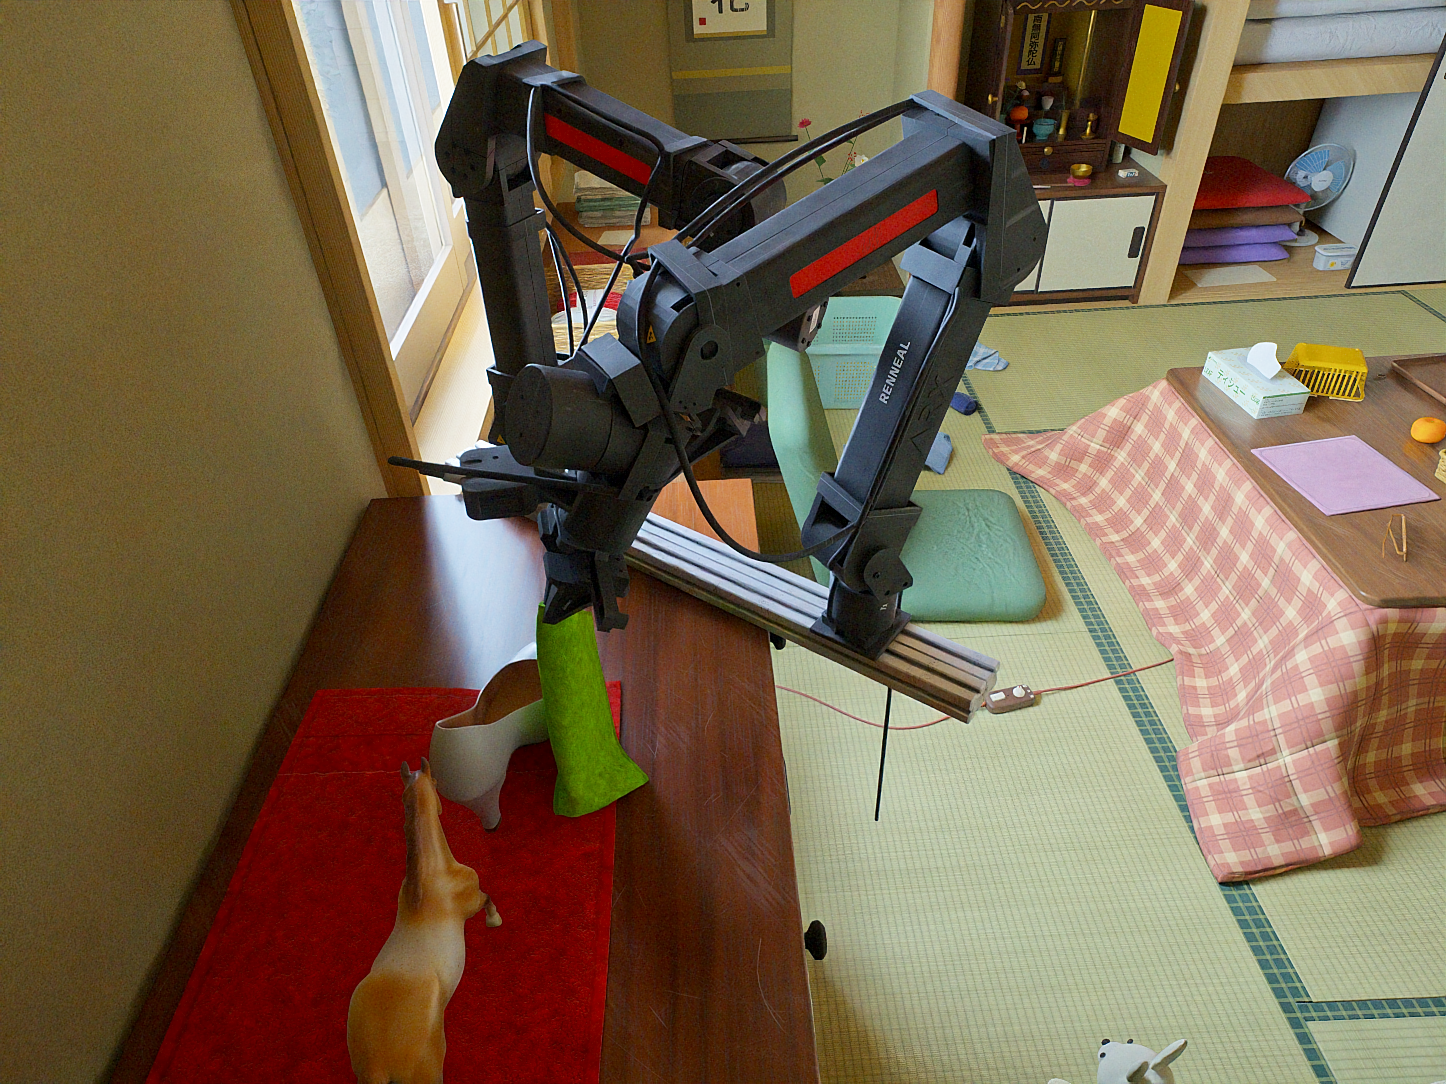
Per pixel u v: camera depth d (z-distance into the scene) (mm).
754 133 3751
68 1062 592
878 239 611
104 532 651
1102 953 1620
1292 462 2054
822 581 2214
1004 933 1655
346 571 1022
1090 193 3371
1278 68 3270
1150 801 1857
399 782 788
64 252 627
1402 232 3514
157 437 718
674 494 1110
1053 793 1881
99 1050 621
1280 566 1945
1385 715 1791
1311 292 3639
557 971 653
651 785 779
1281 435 2147
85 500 633
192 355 773
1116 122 3372
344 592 994
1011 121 3456
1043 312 3617
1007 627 2260
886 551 765
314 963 666
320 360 1028
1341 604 1764
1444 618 1729
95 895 623
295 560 940
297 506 951
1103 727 2008
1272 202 3729
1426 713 1839
